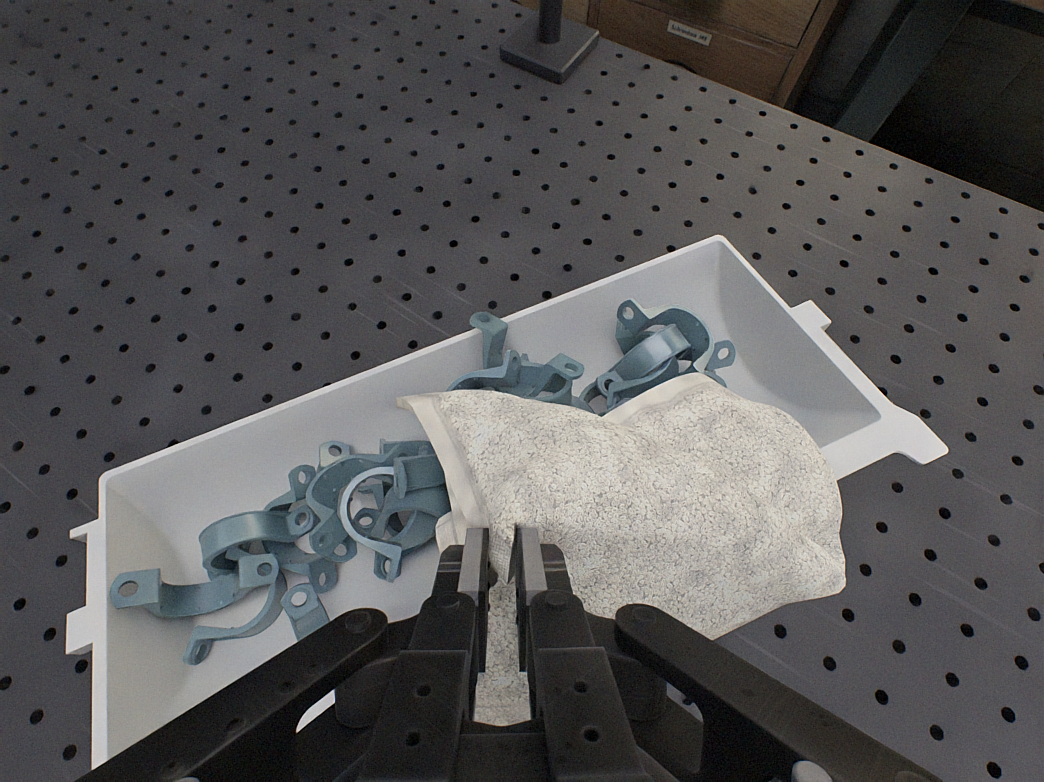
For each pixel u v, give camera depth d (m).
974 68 1.013
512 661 0.168
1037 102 1.001
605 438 0.169
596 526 0.157
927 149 1.172
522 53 0.392
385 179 0.359
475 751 0.076
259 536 0.227
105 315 0.319
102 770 0.071
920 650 0.238
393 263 0.331
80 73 0.410
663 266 0.266
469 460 0.178
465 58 0.409
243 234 0.342
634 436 0.173
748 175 0.355
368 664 0.099
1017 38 0.945
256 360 0.304
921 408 0.285
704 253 0.271
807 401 0.254
